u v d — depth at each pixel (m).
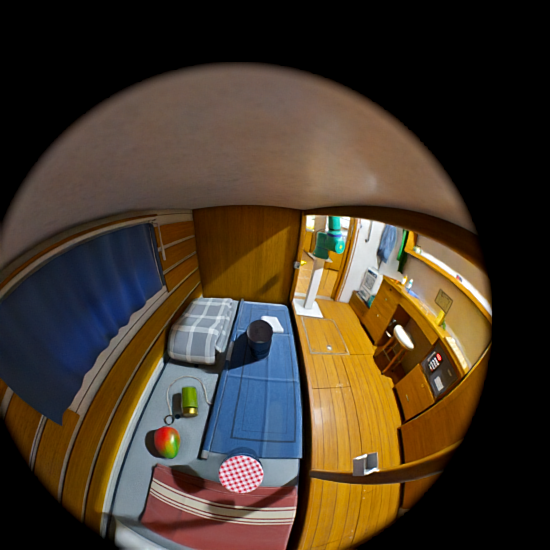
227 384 0.579
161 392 0.534
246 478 0.190
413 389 0.483
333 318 1.653
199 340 0.621
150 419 0.430
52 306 0.130
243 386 0.573
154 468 0.261
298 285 2.378
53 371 0.118
